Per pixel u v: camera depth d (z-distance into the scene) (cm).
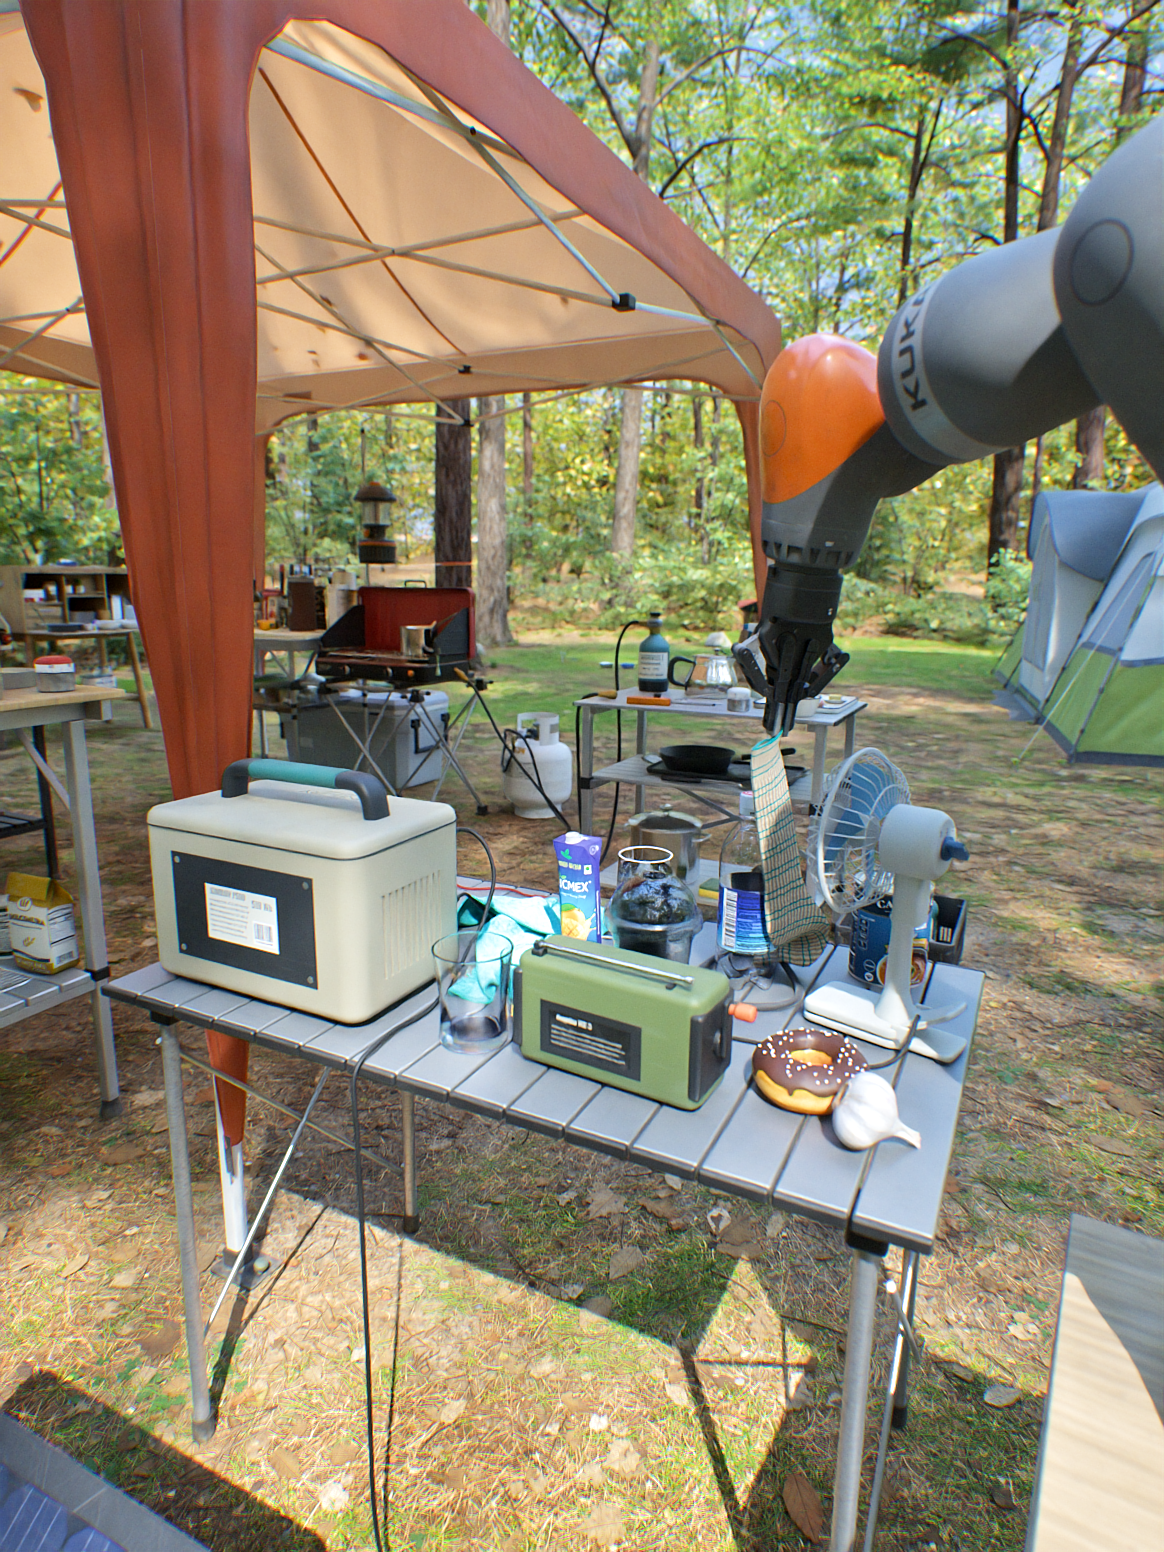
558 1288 142.0
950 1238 153.7
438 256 369.1
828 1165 72.7
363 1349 130.1
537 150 196.5
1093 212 47.0
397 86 225.7
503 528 1450.4
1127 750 560.3
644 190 245.9
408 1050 89.6
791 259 3110.5
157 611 127.0
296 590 421.0
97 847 367.7
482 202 341.8
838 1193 69.4
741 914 101.1
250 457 129.2
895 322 69.0
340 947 90.8
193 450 123.4
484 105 176.9
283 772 100.8
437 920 102.1
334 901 90.0
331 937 91.0
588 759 271.4
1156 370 46.8
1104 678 599.6
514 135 186.3
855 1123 73.0
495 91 180.1
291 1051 90.6
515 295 381.7
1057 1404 63.6
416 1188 164.7
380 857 92.0
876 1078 75.0
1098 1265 76.6
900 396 68.6
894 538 2653.9
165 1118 184.7
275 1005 98.7
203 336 124.5
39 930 175.2
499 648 1429.2
